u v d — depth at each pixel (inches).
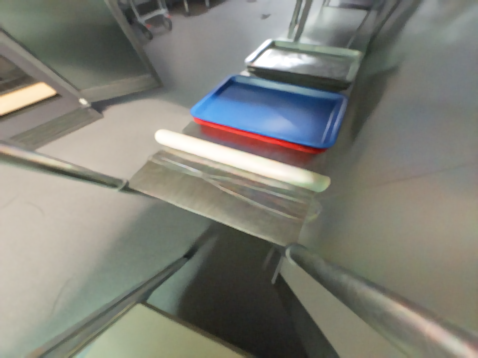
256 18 59.47
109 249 19.17
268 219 10.95
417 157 7.17
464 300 3.77
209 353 8.75
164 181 12.53
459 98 6.78
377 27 26.16
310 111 15.18
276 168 10.95
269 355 14.56
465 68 7.32
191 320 15.82
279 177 11.25
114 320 7.81
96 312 7.33
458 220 4.66
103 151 26.98
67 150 27.13
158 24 56.83
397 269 5.48
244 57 43.86
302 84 18.40
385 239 6.49
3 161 6.09
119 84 26.51
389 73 15.34
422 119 8.12
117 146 27.54
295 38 25.54
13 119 22.76
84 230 20.33
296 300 9.78
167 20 50.63
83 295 16.89
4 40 17.71
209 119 13.47
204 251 19.01
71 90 24.71
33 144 26.58
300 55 20.79
